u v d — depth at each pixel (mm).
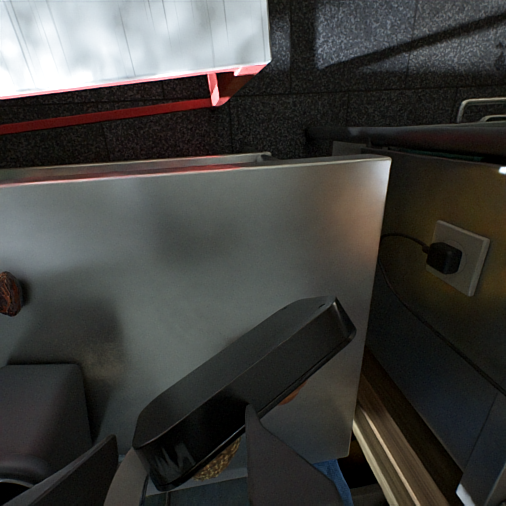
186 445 129
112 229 290
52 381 310
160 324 341
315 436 467
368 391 699
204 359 372
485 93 1031
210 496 548
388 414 642
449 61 971
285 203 306
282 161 312
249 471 84
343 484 557
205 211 296
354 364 415
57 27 216
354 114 993
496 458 383
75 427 326
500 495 402
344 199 314
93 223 285
